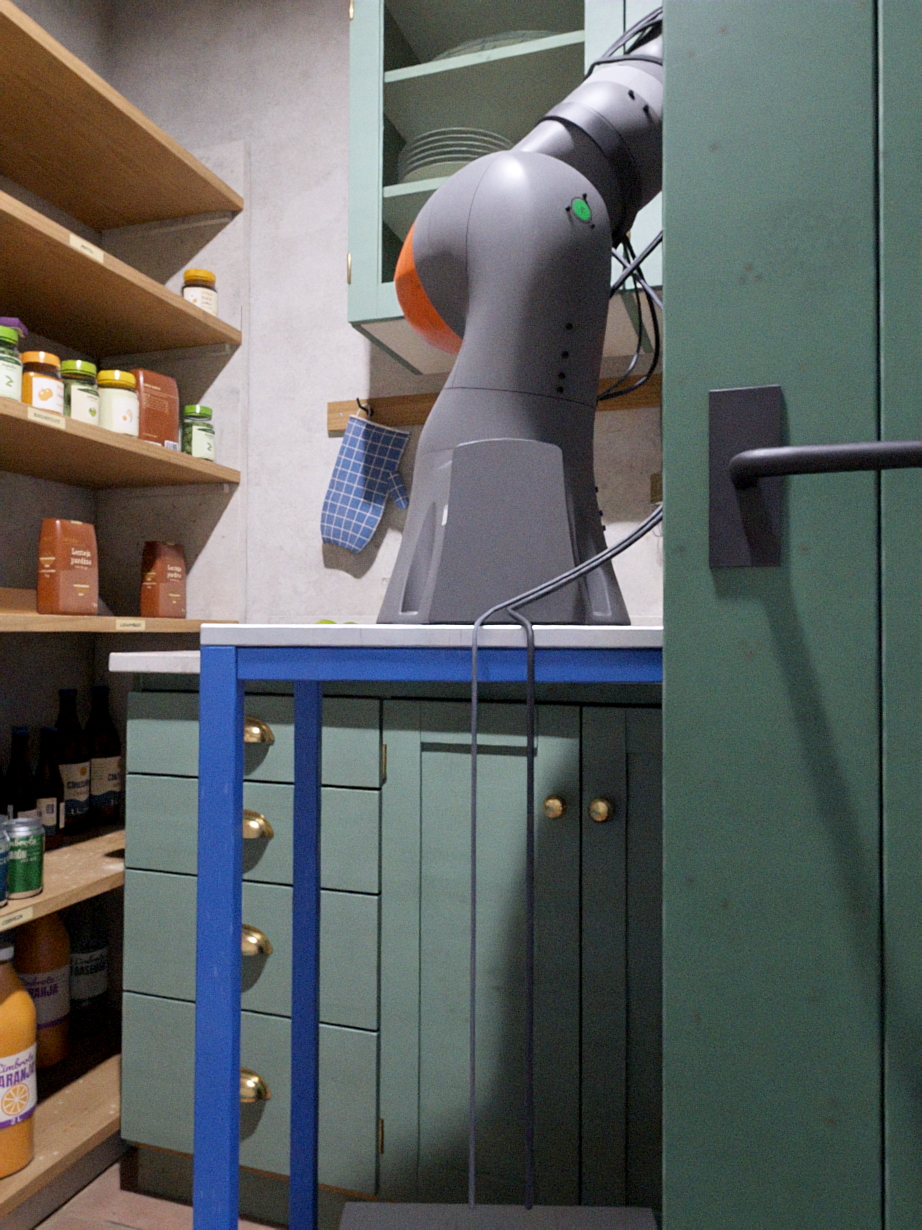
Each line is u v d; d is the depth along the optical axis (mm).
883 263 567
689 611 603
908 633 557
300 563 1894
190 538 1934
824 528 575
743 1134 583
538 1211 943
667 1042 601
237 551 1895
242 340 1910
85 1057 1738
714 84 606
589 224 768
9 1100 1354
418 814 1292
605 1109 1196
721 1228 586
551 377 772
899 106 566
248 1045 1372
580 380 790
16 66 1428
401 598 784
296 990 1002
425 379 1812
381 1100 1300
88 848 1696
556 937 1223
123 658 1416
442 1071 1279
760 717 586
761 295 592
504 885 1257
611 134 872
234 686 671
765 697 585
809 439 579
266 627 671
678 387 609
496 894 1260
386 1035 1300
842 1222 561
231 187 1922
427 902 1293
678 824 602
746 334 595
